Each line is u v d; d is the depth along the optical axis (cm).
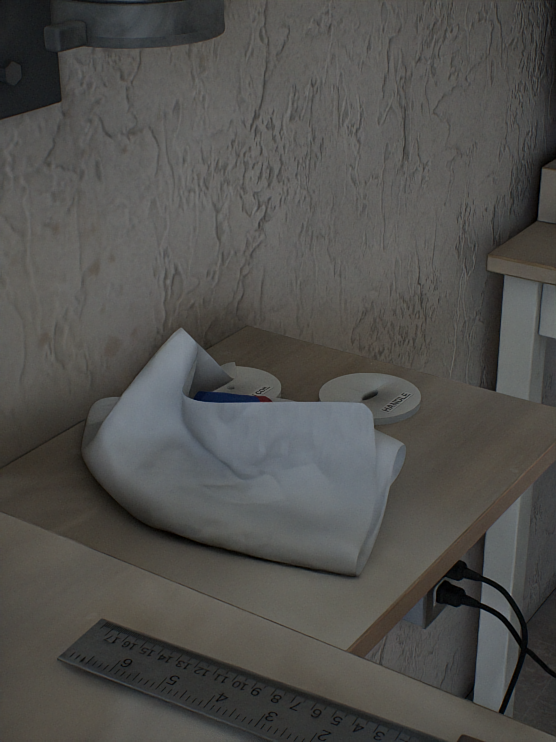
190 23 72.2
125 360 102.5
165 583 65.9
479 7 140.4
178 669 58.3
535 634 204.1
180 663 58.7
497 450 94.7
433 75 135.1
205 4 72.6
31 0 83.9
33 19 84.4
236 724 55.0
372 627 75.6
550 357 186.5
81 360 97.9
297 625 75.7
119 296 99.9
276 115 112.2
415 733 54.3
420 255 142.7
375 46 123.7
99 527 85.6
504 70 149.7
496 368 169.8
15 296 90.2
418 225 140.5
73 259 94.4
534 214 168.2
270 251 116.6
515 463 92.9
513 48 150.4
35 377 94.0
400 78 129.3
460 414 99.9
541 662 164.8
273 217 115.7
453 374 158.3
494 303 163.9
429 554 82.3
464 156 146.2
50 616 63.4
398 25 126.4
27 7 83.7
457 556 84.4
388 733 54.4
